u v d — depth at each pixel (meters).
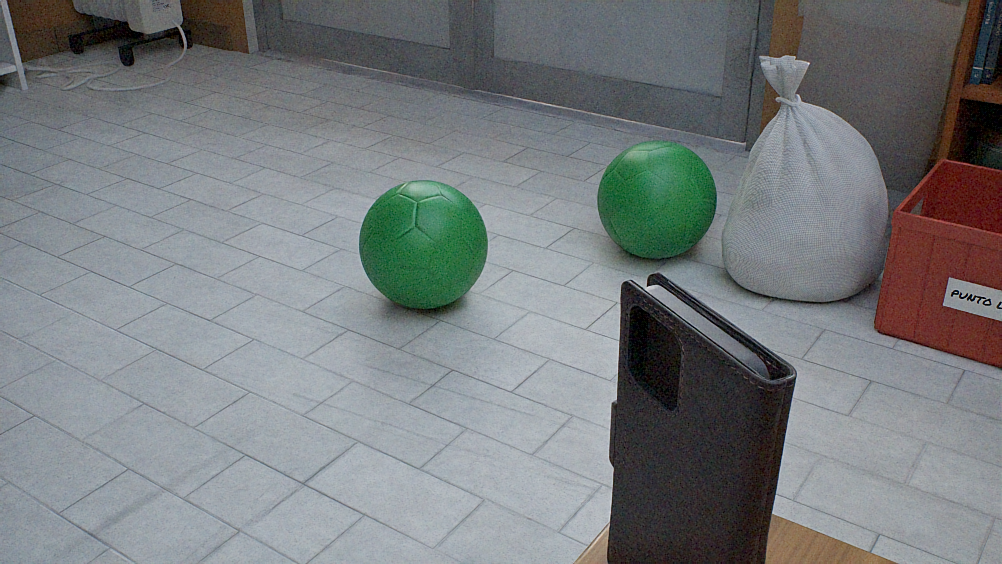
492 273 1.685
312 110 2.452
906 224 1.399
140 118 2.418
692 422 0.400
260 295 1.630
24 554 1.113
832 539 0.519
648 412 0.430
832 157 1.484
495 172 2.081
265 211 1.924
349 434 1.298
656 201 1.599
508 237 1.807
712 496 0.399
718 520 0.399
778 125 1.521
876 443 1.265
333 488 1.204
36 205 1.965
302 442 1.284
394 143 2.241
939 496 1.175
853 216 1.490
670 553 0.441
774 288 1.559
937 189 1.585
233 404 1.361
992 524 1.132
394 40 2.617
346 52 2.734
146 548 1.118
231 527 1.147
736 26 2.066
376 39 2.652
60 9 2.929
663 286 0.419
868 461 1.234
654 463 0.435
